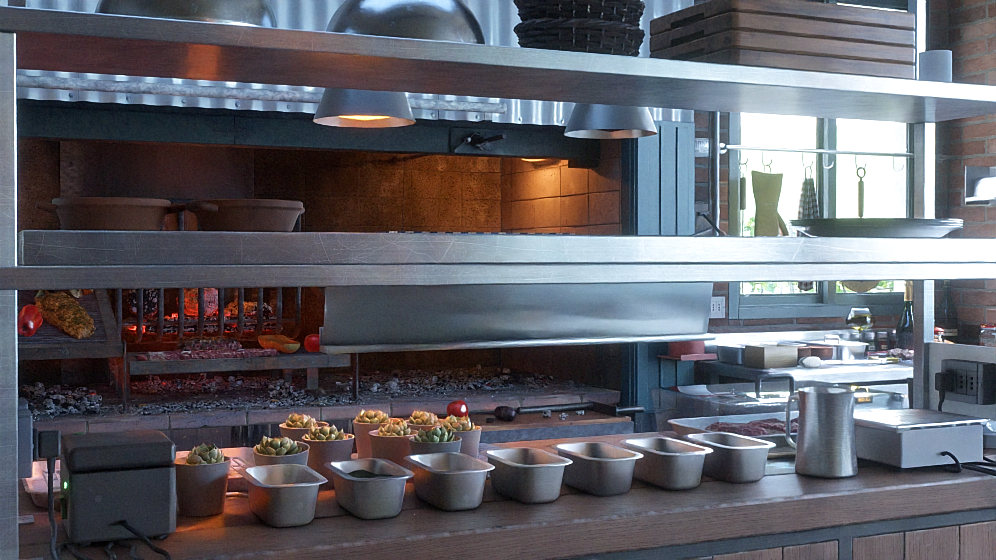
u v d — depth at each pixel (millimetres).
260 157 4764
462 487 1785
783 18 1925
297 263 1594
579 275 1760
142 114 3700
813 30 1952
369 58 1638
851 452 2065
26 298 3945
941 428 2124
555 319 2127
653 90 1954
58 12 1456
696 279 1846
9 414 1447
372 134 4011
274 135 3873
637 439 2080
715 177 4382
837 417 2057
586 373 4488
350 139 3980
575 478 1952
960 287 4816
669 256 1836
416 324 2018
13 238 1447
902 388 4133
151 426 3573
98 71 1753
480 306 2060
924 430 2108
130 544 1556
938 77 2192
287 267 1577
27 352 3547
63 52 1590
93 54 1606
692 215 4245
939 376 2294
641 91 1966
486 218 5177
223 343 4044
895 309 4769
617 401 4241
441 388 4268
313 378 4307
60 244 1469
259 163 4762
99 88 3353
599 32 1864
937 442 2121
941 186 4868
